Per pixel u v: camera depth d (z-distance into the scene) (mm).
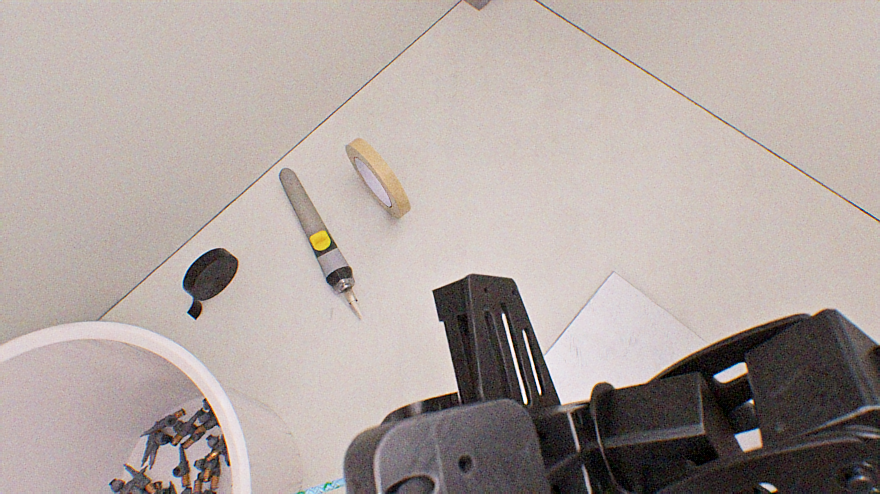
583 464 162
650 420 176
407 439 121
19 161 454
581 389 621
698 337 641
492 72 797
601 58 804
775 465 142
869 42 554
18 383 421
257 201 724
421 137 758
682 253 690
